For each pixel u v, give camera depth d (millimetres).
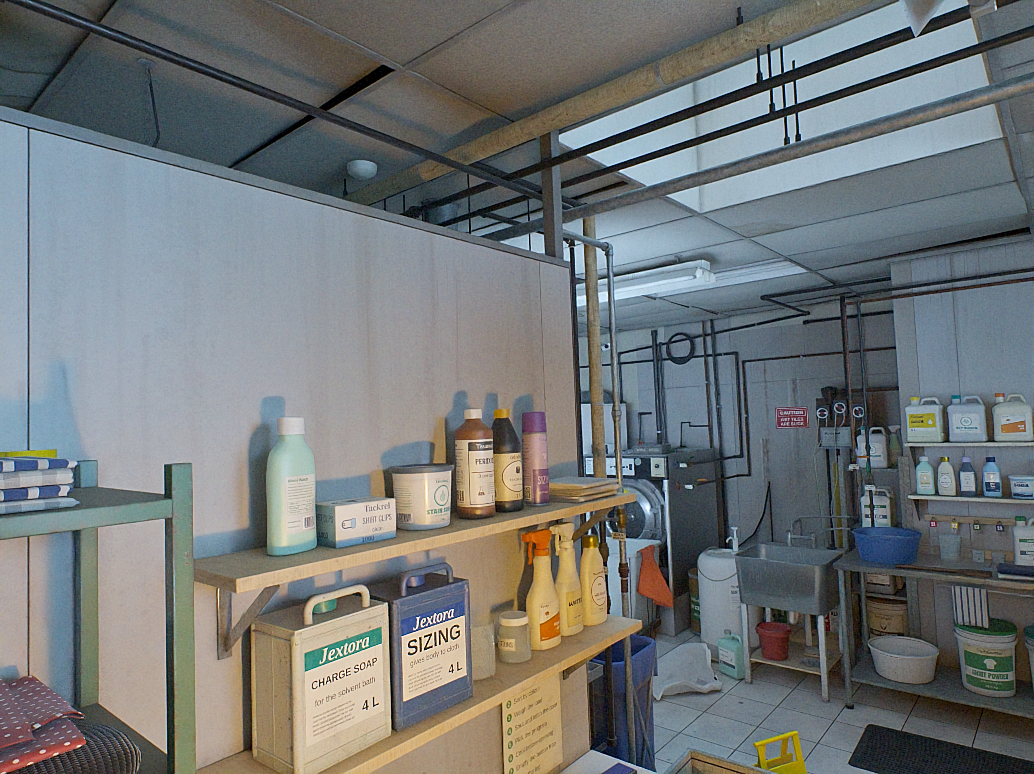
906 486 4302
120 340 1044
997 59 1823
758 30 1439
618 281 4127
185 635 752
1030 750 3414
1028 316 3905
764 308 6039
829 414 5479
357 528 1183
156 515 738
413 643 1235
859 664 4162
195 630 1104
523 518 1442
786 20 1400
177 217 1124
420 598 1254
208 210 1166
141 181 1083
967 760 3329
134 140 2085
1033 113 2159
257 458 1207
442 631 1289
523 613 1563
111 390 1030
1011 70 1887
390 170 2453
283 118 2046
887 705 3989
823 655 4078
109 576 1012
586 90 1846
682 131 3027
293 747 1040
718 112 3072
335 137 2144
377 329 1435
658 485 5714
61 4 1457
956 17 1306
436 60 1722
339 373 1353
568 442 1950
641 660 2755
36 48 1610
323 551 1133
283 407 1253
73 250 1002
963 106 1444
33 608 937
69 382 987
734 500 6463
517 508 1537
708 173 1824
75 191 1009
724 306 5806
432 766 1477
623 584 2511
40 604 943
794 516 6087
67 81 1761
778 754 3469
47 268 975
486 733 1613
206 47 1626
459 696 1311
